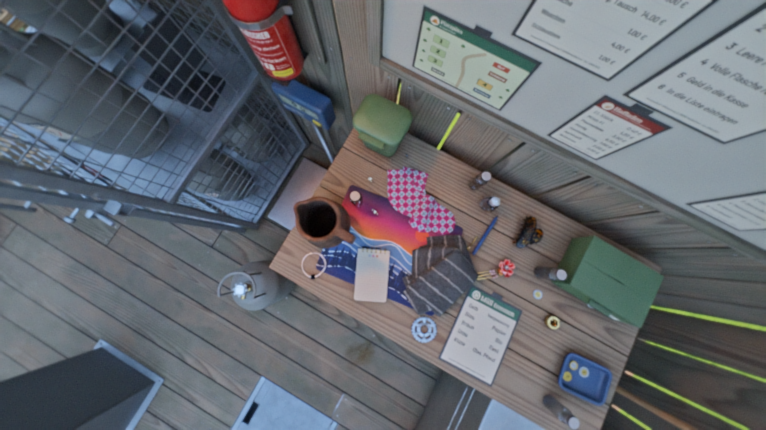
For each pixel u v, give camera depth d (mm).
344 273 803
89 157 982
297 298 1641
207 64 1041
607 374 753
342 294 796
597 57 390
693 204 550
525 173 804
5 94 622
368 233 822
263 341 1599
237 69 1039
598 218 822
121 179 969
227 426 1529
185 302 1630
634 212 705
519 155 738
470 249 819
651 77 378
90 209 762
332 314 1626
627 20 334
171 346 1591
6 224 1694
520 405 754
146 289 1639
